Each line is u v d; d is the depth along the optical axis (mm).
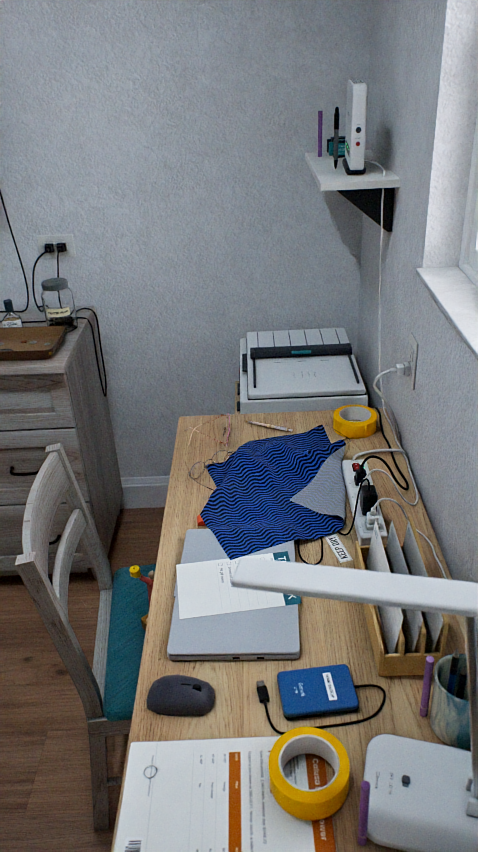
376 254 1975
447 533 1349
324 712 1029
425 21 1362
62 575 1462
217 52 1956
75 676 1385
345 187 1636
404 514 1344
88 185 2135
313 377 1978
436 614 1067
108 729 1461
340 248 2238
